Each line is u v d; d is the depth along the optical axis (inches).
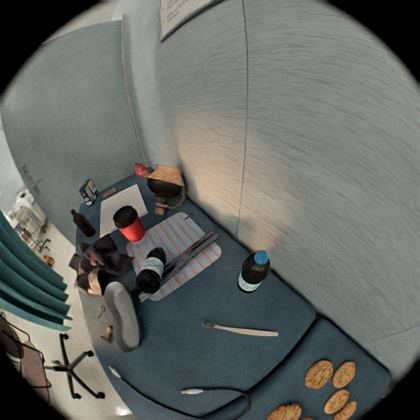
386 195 3.42
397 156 2.05
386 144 2.37
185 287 13.83
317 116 4.81
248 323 10.94
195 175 19.41
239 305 12.29
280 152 8.13
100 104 21.01
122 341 8.75
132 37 7.64
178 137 17.44
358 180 4.71
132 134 34.09
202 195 20.92
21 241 11.97
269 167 9.55
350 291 7.25
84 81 12.64
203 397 5.61
